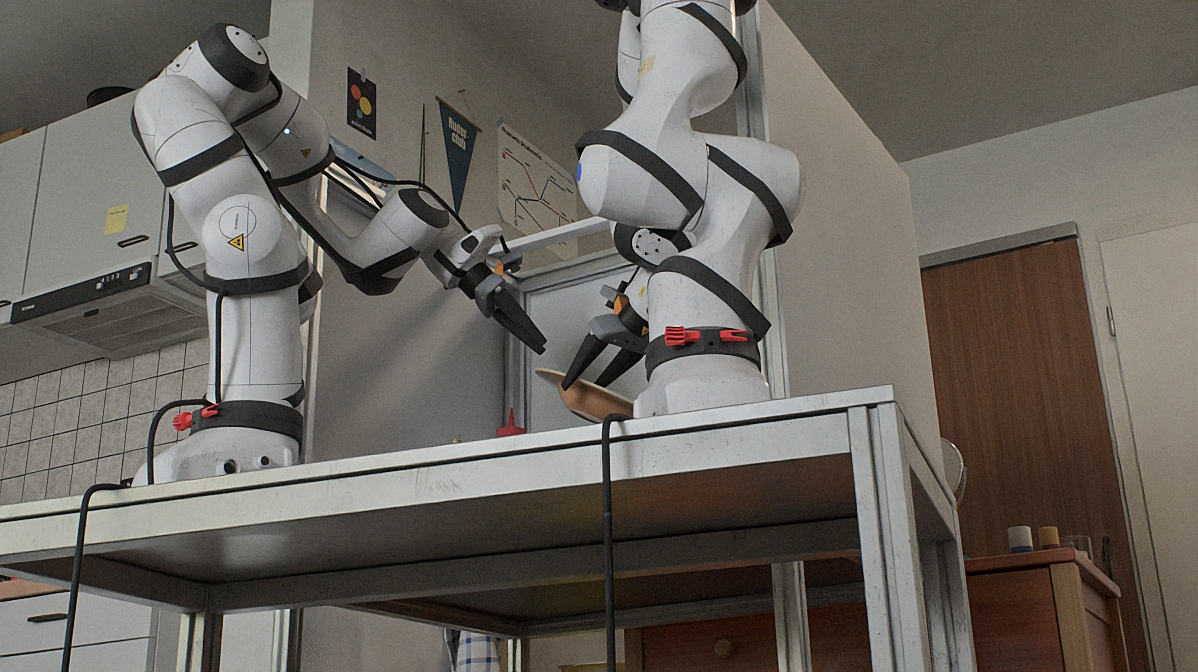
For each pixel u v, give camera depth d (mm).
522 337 2114
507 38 3594
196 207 1614
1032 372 3858
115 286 3184
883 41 3653
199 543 1479
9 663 2576
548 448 1148
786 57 1858
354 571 1631
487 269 2096
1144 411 3679
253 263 1498
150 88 1653
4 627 2617
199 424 1478
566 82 3813
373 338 2294
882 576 1003
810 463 1071
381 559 1590
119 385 3605
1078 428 3743
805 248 1758
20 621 2599
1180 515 3551
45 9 3417
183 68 1727
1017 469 3794
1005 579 2140
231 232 1489
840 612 2262
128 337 3477
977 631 2137
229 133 1649
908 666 974
